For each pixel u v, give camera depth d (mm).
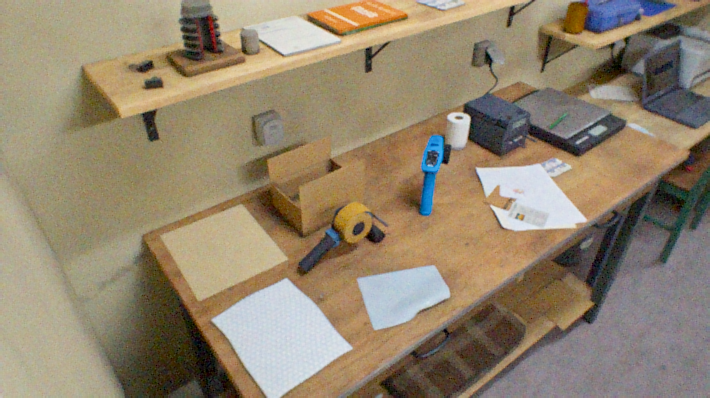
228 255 1270
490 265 1241
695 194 2245
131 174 1234
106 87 953
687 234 2670
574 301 2098
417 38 1609
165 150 1258
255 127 1378
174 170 1302
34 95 1018
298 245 1300
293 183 1414
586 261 2511
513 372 2013
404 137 1733
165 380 1676
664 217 2782
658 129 2070
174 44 1131
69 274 1265
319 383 985
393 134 1749
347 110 1576
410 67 1655
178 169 1308
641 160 1614
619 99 2284
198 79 981
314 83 1443
